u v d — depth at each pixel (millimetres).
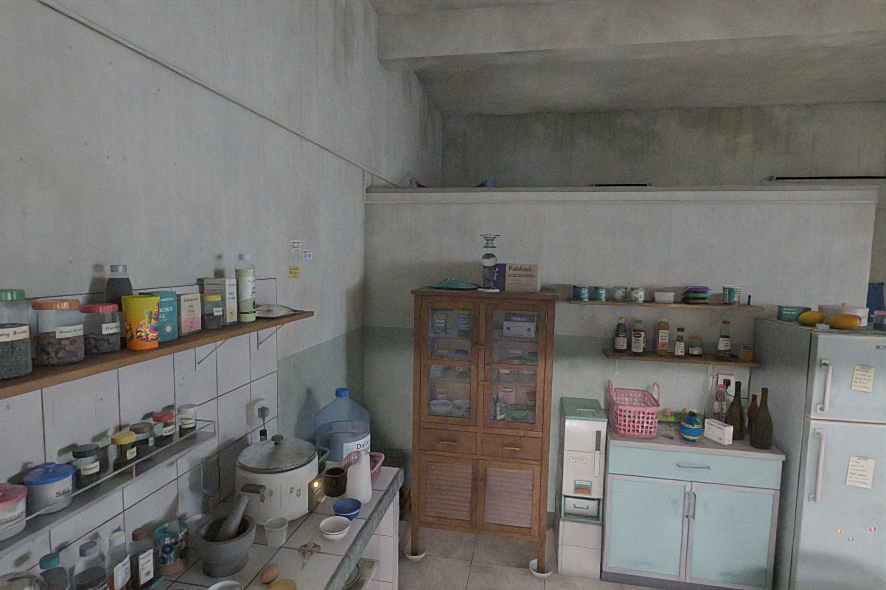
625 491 2431
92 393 1193
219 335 1373
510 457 2536
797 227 2625
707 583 2388
